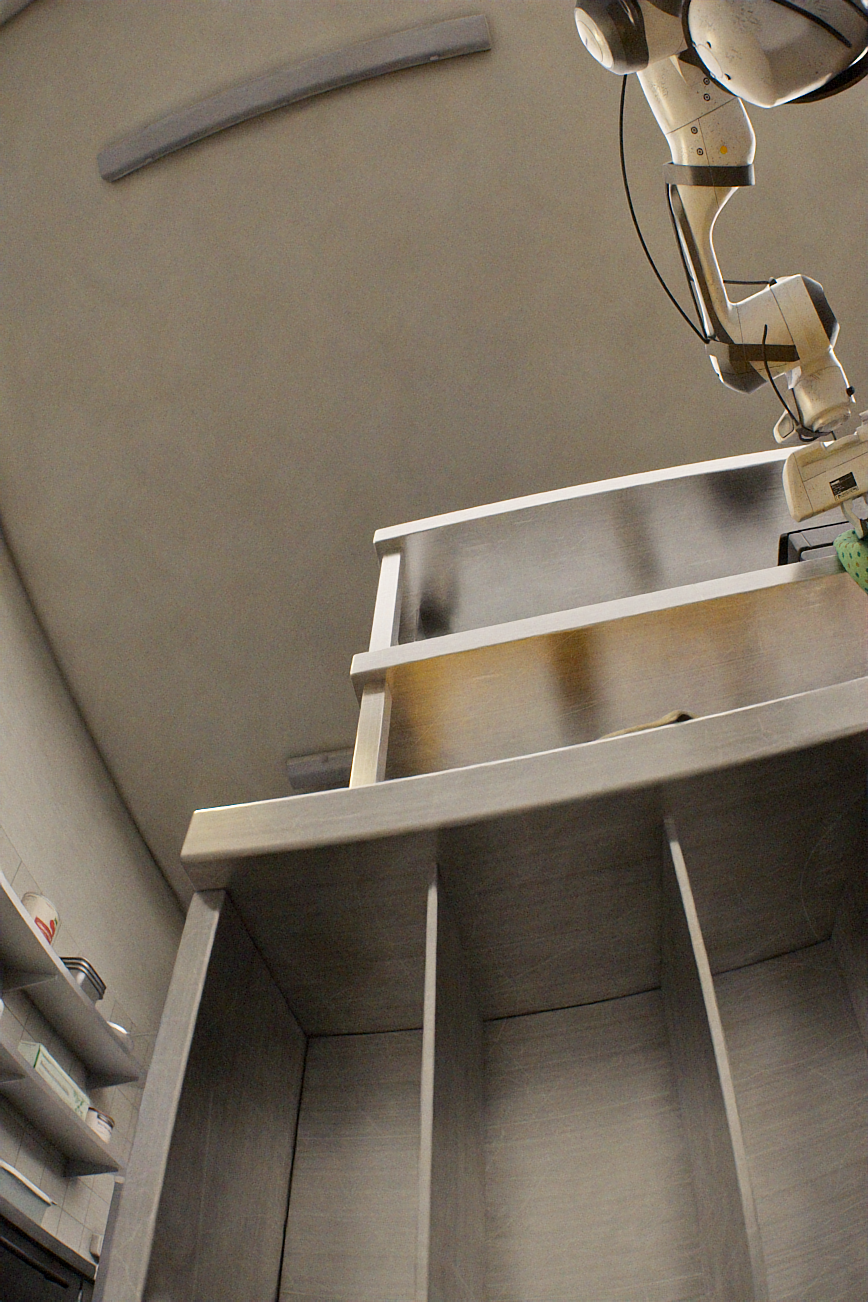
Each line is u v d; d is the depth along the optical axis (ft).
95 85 5.592
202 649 8.837
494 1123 1.424
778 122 5.656
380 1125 1.476
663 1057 1.437
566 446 7.521
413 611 4.090
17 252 6.412
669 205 2.509
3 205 6.127
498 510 3.827
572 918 1.446
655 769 1.285
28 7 5.005
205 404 7.359
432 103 5.867
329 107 5.885
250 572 8.317
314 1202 1.348
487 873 1.382
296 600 8.482
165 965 10.407
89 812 9.237
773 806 1.296
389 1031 1.671
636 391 7.194
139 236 6.449
